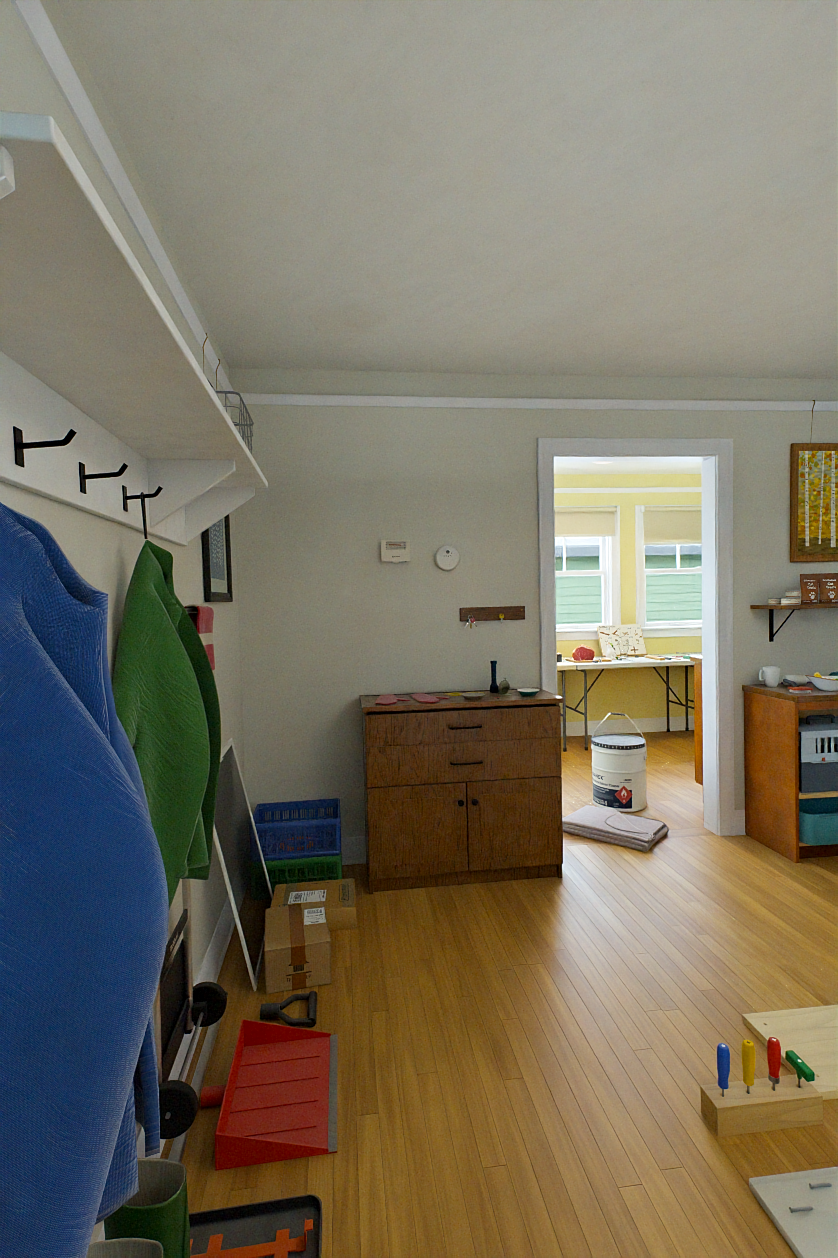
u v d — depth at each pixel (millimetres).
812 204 1868
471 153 1607
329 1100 1666
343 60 1330
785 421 3370
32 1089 614
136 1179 737
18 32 1039
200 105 1439
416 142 1564
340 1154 1513
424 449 3126
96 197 588
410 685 3164
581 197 1794
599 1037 1882
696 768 3999
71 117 1236
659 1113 1610
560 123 1517
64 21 1227
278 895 2637
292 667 3084
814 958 2266
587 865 3063
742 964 2234
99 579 1280
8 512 730
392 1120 1604
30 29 1065
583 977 2173
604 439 3222
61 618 722
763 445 3359
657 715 6014
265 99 1425
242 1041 1850
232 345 2741
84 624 730
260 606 3053
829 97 1473
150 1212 1015
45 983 630
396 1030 1931
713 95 1452
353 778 3145
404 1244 1305
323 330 2610
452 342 2762
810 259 2172
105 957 651
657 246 2055
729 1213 1357
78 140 1266
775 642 3414
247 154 1593
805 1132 1552
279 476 3040
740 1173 1447
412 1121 1600
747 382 3333
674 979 2154
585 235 1980
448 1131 1568
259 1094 1695
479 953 2331
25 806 645
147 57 1316
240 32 1263
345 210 1823
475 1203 1386
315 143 1560
